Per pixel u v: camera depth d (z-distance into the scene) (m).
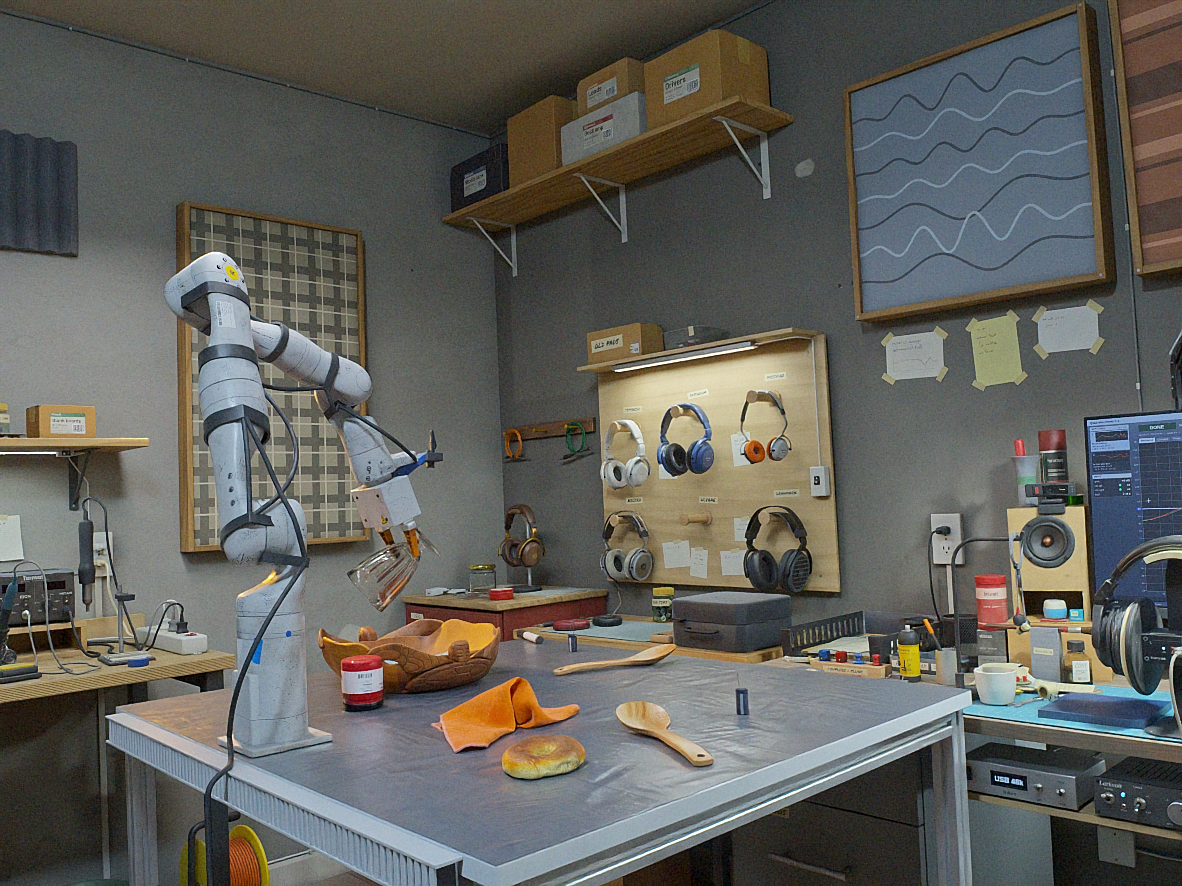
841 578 2.466
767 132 2.641
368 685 1.539
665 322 2.913
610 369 2.991
